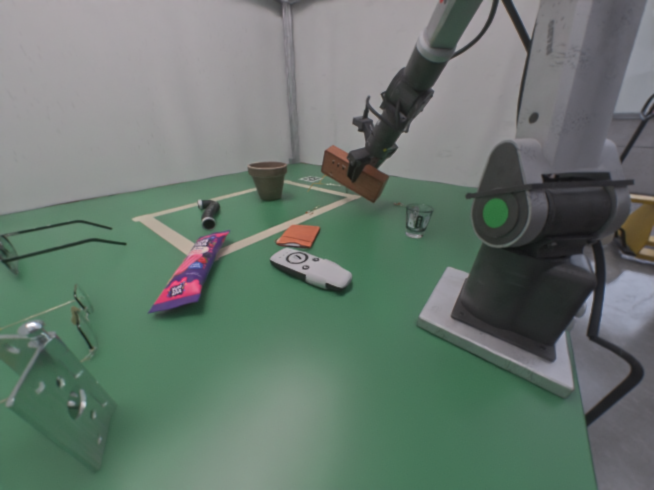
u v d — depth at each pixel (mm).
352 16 848
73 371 158
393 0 754
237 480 152
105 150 690
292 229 480
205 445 168
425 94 393
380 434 174
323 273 323
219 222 533
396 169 964
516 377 212
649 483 718
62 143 625
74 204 647
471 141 764
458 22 294
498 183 197
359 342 246
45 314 281
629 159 3450
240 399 196
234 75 907
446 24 295
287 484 150
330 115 1062
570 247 197
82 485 150
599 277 236
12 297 308
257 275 352
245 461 160
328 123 1087
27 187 597
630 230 1975
